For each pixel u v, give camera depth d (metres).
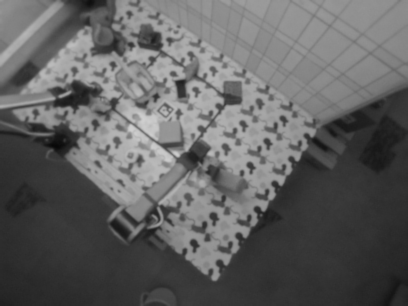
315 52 0.670
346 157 1.719
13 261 1.541
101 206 1.624
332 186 1.677
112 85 0.997
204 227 0.893
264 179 0.931
